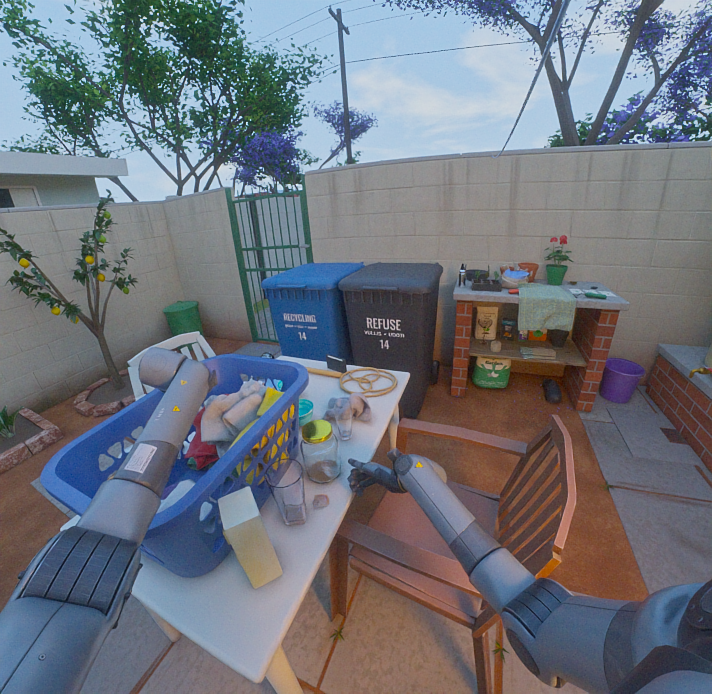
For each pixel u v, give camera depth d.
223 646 0.455
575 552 1.141
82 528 0.263
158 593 0.535
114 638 0.942
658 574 0.999
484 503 1.007
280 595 0.536
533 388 2.330
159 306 3.521
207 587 0.550
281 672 0.553
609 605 0.222
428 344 2.035
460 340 2.153
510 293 1.883
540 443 0.844
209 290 3.623
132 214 3.074
